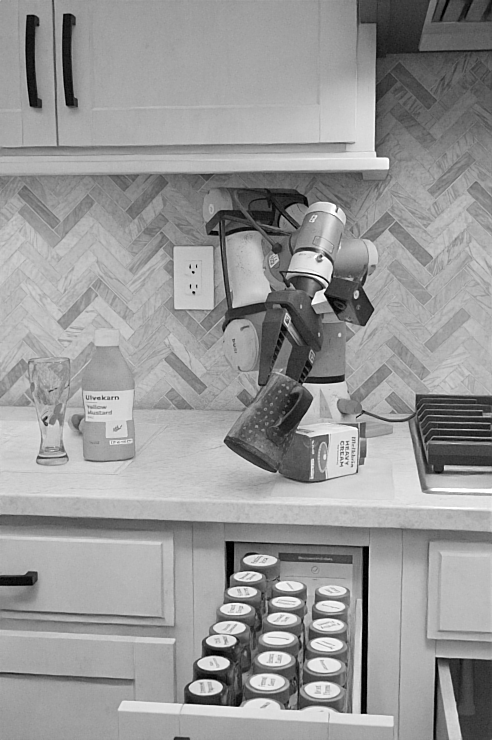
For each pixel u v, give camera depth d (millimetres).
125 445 1539
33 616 1408
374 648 1367
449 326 1886
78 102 1595
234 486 1393
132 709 883
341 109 1545
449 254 1867
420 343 1898
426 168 1849
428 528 1292
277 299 1361
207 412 1951
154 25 1571
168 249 1932
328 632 1122
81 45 1581
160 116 1582
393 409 1923
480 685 1615
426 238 1868
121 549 1371
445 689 1306
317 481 1418
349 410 1679
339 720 862
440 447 1424
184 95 1581
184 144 1584
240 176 1895
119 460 1541
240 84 1568
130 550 1369
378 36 1625
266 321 1354
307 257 1427
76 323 1977
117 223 1939
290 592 1245
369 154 1567
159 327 1957
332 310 1408
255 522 1320
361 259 1583
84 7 1572
